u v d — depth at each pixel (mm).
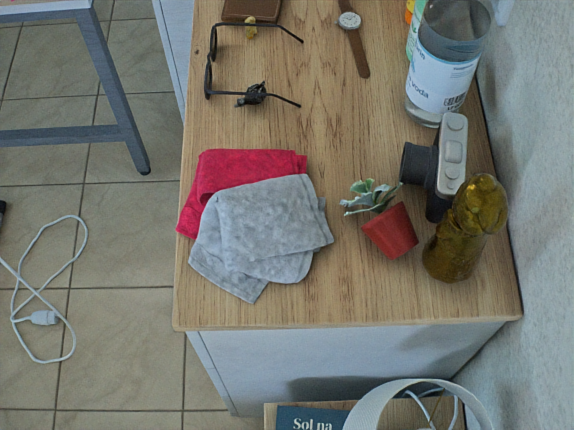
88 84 2037
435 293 799
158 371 1602
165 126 1954
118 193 1845
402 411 1068
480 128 916
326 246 830
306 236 803
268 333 847
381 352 953
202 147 903
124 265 1739
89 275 1726
